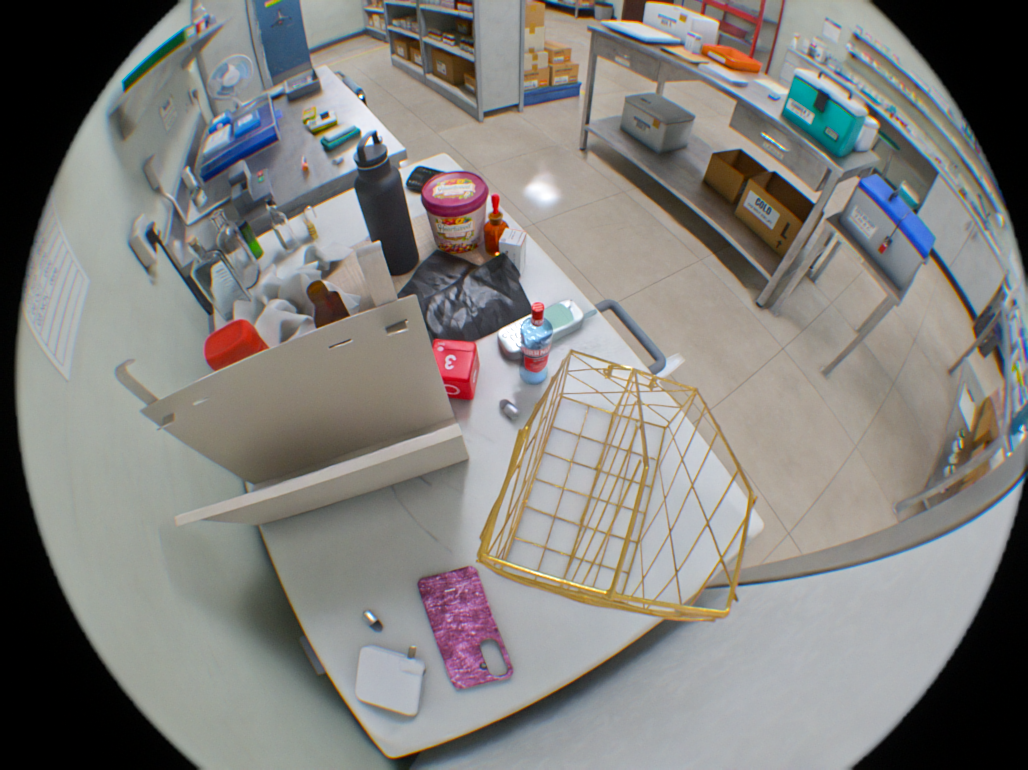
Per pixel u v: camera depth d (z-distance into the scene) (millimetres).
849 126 921
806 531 1289
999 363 1768
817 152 1066
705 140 2575
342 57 3742
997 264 1299
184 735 117
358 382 418
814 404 1553
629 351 632
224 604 398
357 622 435
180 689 186
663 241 1974
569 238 1956
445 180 655
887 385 1607
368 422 496
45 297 173
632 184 2203
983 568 72
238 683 301
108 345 357
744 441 1476
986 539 90
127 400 381
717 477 537
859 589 237
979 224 1386
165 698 145
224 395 337
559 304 641
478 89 2291
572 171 2241
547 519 512
